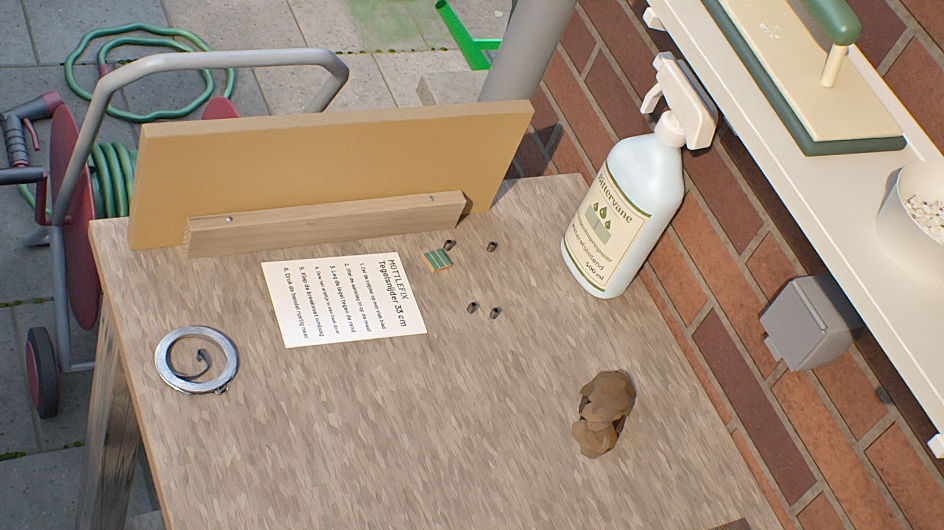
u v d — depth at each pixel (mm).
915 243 835
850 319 1070
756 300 1200
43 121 2399
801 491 1173
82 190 1772
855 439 1101
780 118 922
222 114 1956
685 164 1276
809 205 869
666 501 1175
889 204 858
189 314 1153
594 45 1400
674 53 1271
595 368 1258
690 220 1279
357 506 1074
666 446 1219
